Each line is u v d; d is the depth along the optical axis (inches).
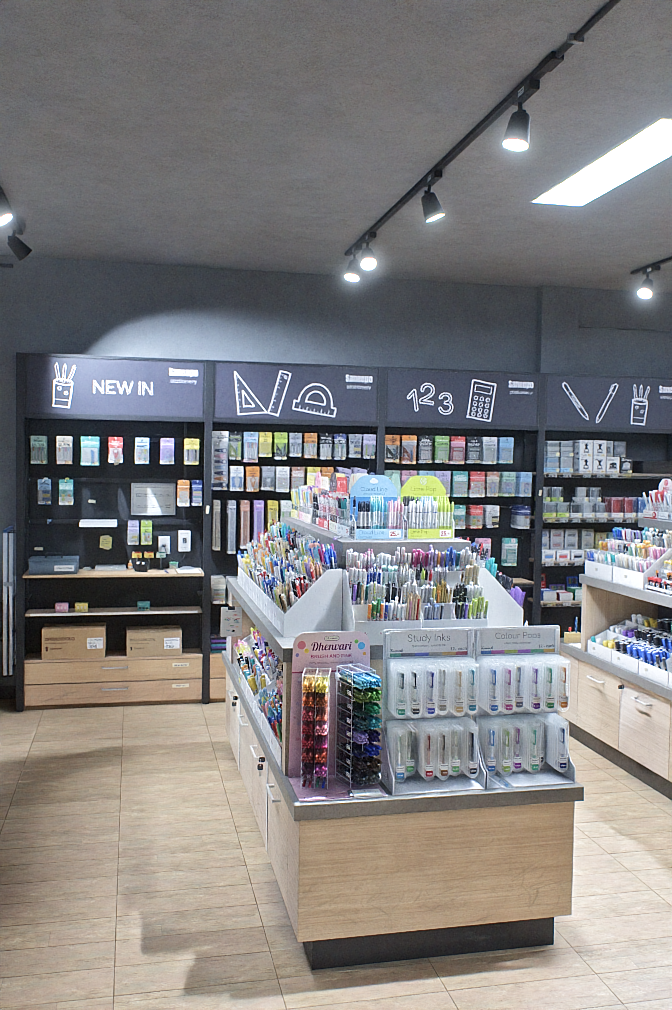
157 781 185.96
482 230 208.93
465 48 117.48
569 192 177.44
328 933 117.19
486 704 123.07
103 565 247.18
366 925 118.24
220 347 255.44
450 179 171.77
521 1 105.34
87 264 246.85
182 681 243.83
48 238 222.98
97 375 235.67
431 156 159.05
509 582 138.87
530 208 190.38
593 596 211.74
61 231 215.88
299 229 210.57
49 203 192.22
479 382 257.89
